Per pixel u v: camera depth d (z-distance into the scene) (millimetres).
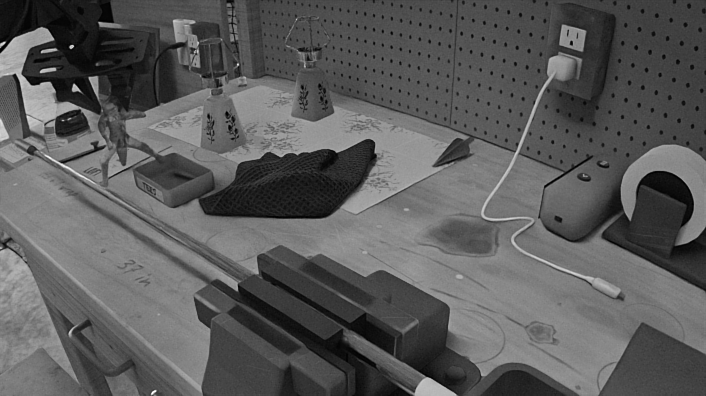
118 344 752
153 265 685
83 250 718
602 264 665
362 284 440
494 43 769
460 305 616
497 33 755
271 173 762
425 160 843
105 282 667
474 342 577
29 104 3855
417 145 880
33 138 1398
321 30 978
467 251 681
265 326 411
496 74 800
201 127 964
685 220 621
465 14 770
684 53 584
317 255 467
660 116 659
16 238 800
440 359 543
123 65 560
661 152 599
